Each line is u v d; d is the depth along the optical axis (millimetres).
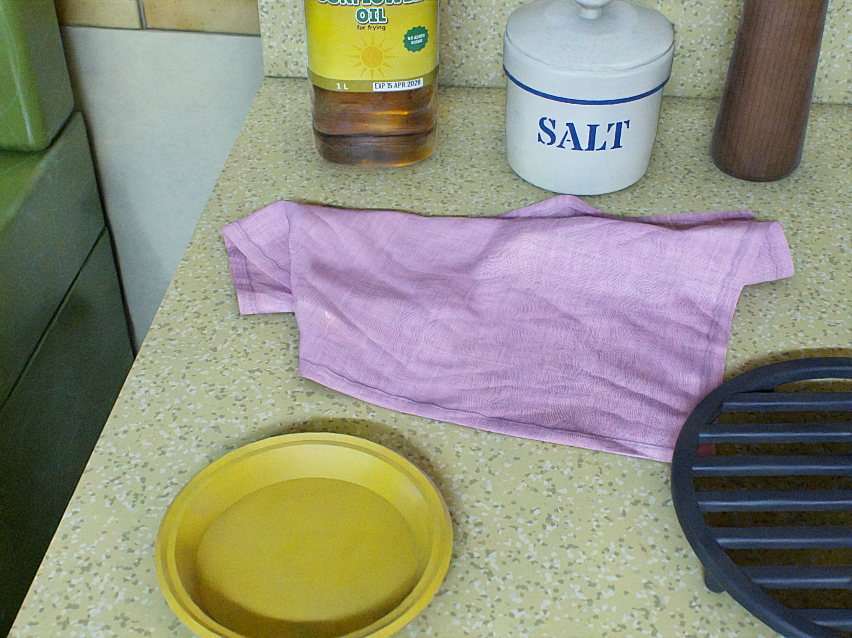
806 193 714
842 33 768
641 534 504
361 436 550
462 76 816
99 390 946
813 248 669
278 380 581
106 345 955
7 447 782
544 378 580
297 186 721
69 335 875
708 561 471
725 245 614
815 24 667
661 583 483
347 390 570
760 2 666
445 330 604
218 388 577
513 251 636
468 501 518
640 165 712
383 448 515
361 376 577
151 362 592
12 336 778
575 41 663
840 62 781
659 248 622
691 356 593
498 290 629
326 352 583
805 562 492
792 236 679
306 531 498
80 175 876
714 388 574
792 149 713
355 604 469
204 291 638
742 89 697
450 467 535
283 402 569
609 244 629
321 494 515
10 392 786
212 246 671
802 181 725
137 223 951
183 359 594
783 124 699
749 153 713
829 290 638
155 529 506
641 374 581
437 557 469
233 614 465
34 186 798
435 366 587
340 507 509
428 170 736
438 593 479
